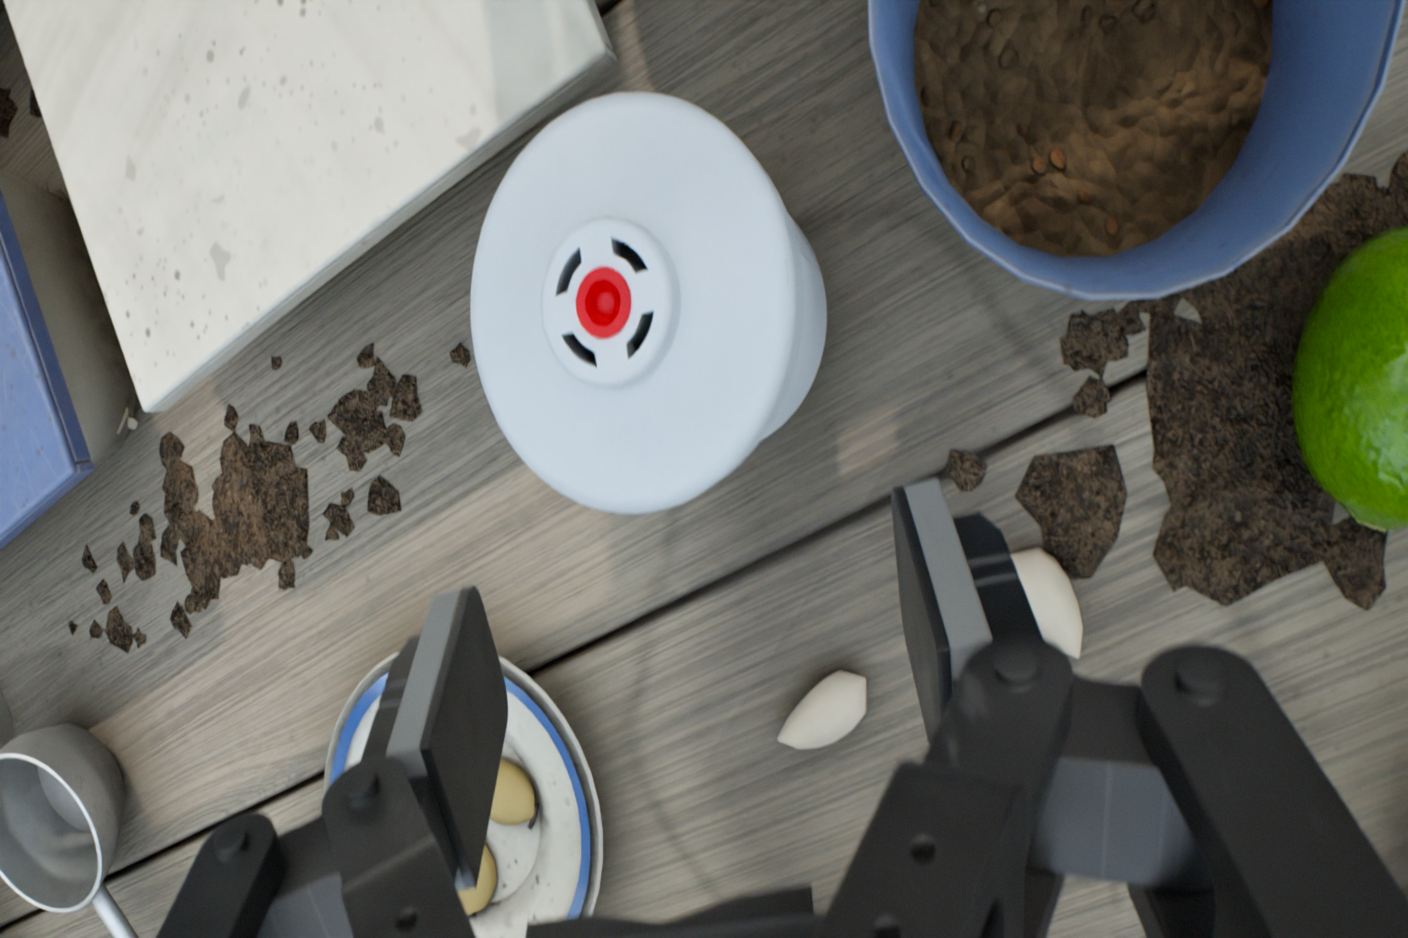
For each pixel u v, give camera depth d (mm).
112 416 403
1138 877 106
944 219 278
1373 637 246
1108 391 267
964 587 123
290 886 141
